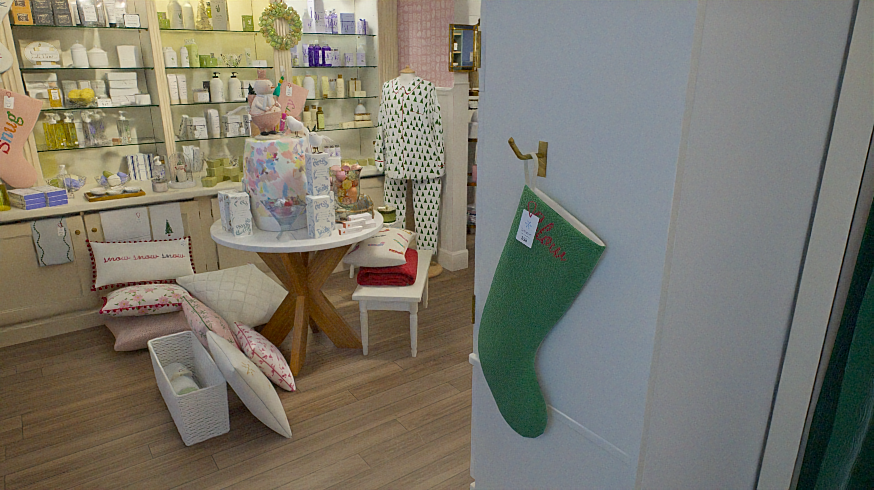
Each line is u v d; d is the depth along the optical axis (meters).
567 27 0.947
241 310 3.126
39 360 2.930
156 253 3.253
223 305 3.134
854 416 1.147
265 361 2.549
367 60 4.315
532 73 1.028
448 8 3.700
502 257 1.126
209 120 3.711
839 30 1.029
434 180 3.944
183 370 2.618
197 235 3.515
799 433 1.248
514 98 1.077
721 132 0.880
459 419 2.449
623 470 1.023
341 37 4.322
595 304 1.006
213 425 2.310
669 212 0.855
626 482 1.022
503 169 1.138
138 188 3.272
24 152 3.092
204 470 2.141
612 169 0.925
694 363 1.022
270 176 2.566
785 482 1.293
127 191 3.251
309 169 2.543
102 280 3.063
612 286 0.968
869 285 1.070
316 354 2.994
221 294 3.180
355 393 2.641
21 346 3.074
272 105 2.525
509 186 1.132
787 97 0.977
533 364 1.127
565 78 0.969
